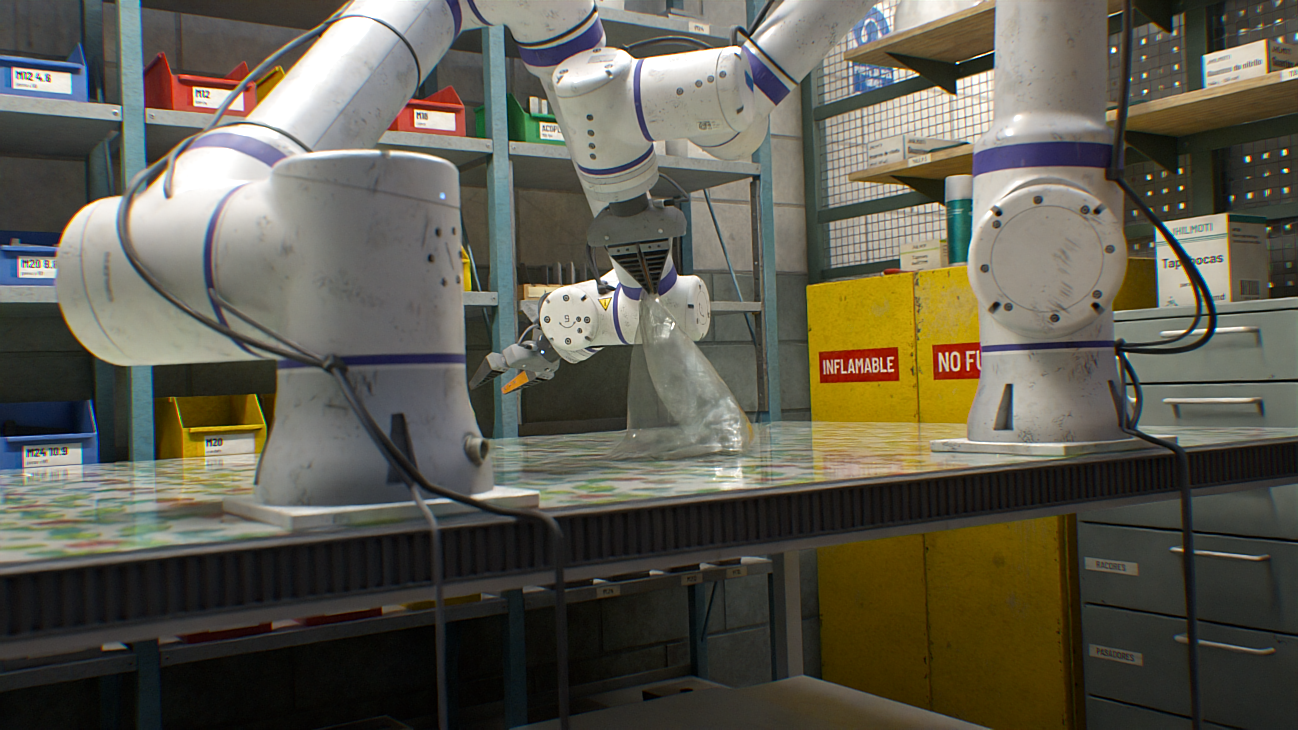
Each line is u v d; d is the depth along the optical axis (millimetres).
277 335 991
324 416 976
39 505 1234
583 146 1499
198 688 2605
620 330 1864
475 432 1043
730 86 1413
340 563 888
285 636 2283
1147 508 2173
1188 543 1362
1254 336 2007
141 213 1071
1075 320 1257
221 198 1049
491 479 1049
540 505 1037
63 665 2076
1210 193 2554
